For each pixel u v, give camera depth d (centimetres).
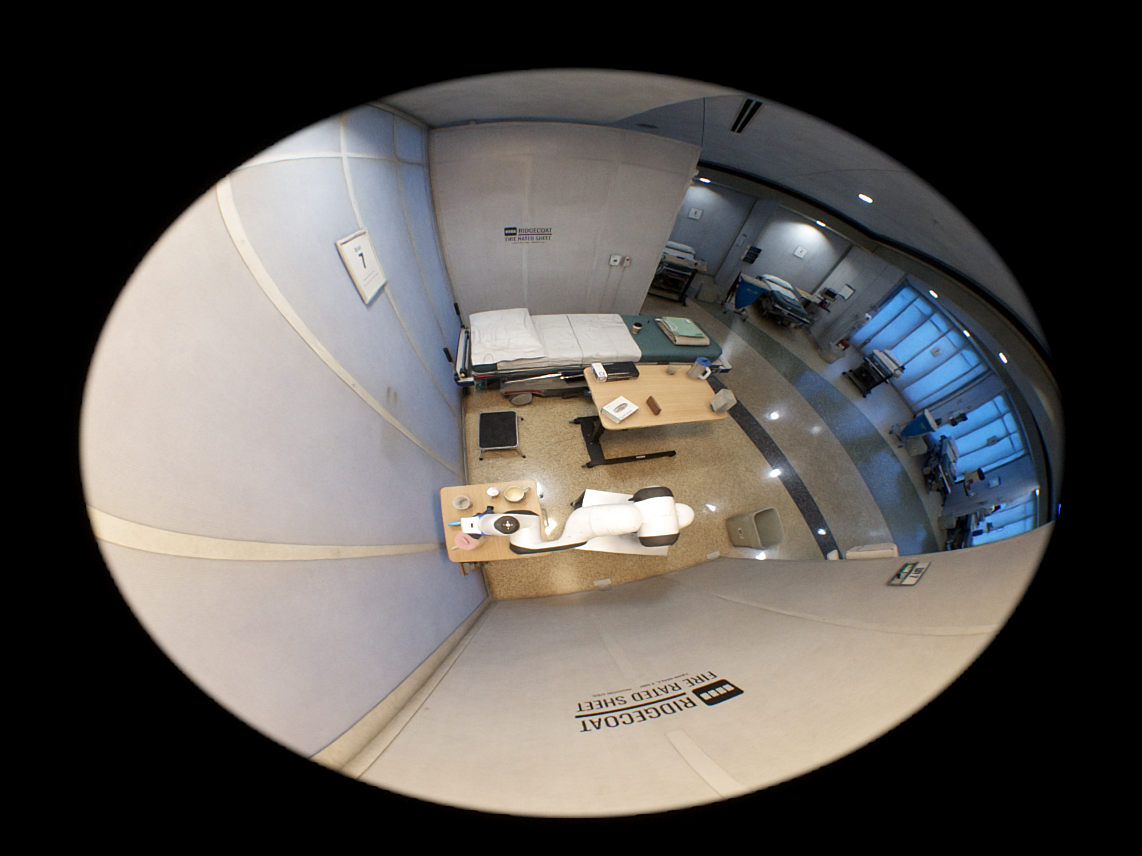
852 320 273.0
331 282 42.9
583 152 65.4
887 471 245.3
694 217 317.6
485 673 50.3
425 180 65.7
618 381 152.2
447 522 113.7
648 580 166.1
